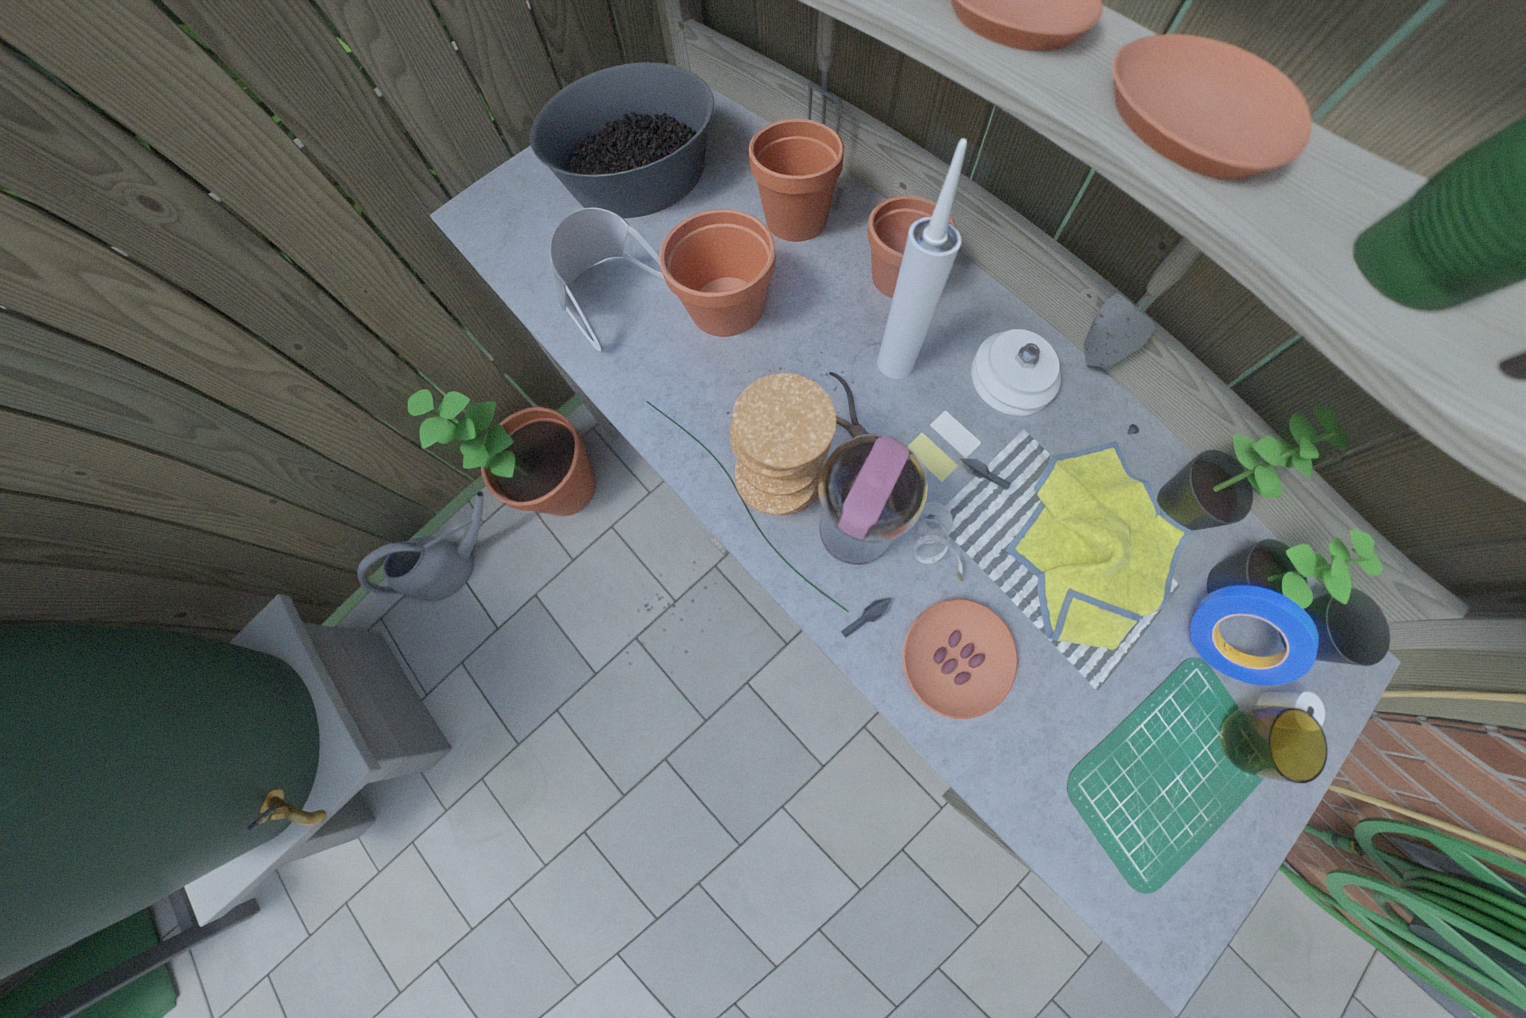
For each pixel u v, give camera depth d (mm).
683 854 1284
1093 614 554
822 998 1169
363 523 1299
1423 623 492
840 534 480
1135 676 552
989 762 533
